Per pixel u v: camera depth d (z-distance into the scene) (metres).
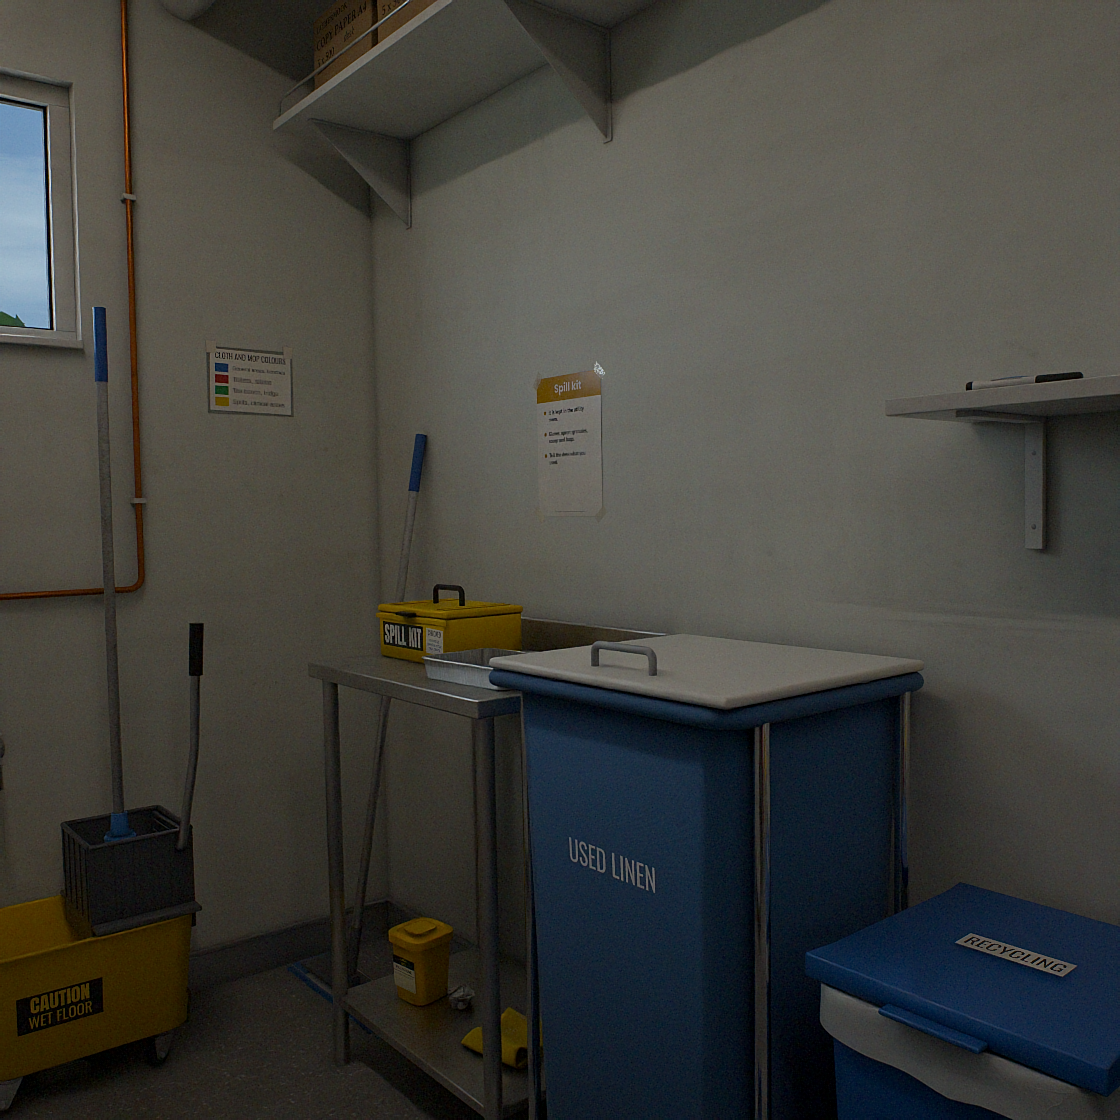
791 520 1.727
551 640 2.198
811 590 1.702
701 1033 1.332
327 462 2.717
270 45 2.585
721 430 1.839
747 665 1.478
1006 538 1.437
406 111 2.412
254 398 2.585
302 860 2.701
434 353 2.559
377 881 2.843
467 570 2.488
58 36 2.275
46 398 2.283
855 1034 1.182
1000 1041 1.046
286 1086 2.090
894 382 1.564
